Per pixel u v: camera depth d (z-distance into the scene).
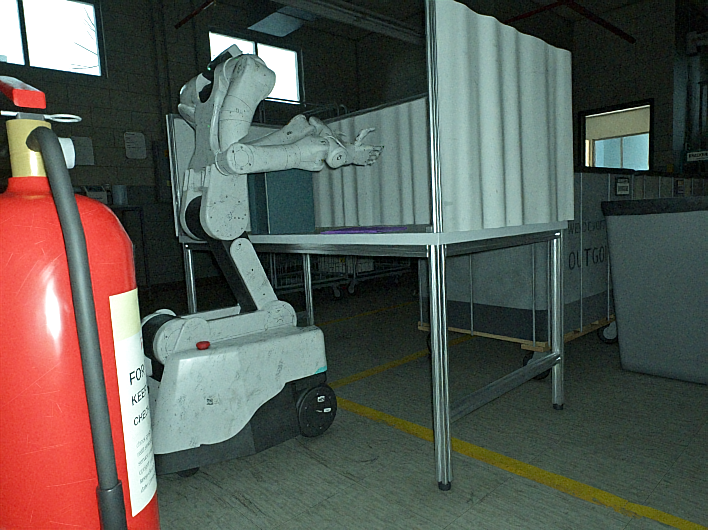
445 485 1.333
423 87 6.649
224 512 1.287
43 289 0.380
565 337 2.134
